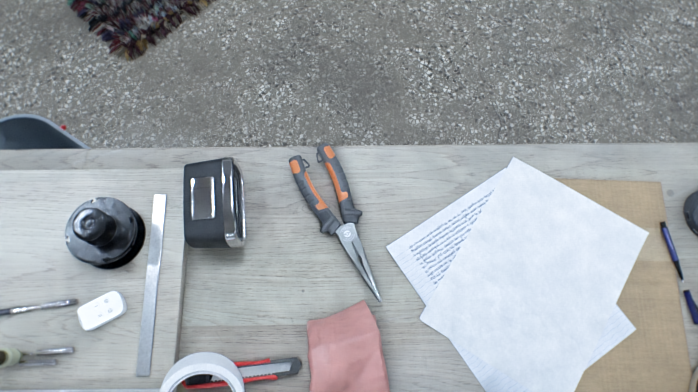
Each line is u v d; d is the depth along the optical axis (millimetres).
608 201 727
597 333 669
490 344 666
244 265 694
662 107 1795
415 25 1883
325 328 646
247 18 1880
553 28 1889
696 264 705
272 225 712
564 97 1800
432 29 1879
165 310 656
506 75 1824
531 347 662
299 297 682
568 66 1840
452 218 718
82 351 639
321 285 687
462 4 1915
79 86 1782
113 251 639
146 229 689
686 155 756
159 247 679
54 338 643
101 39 1843
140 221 690
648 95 1809
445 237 710
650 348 665
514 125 1763
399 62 1833
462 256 701
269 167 739
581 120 1773
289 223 713
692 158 754
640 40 1880
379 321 674
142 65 1812
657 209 725
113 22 1849
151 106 1762
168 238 685
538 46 1864
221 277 688
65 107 1756
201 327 668
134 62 1815
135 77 1797
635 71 1839
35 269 669
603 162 750
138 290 663
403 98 1788
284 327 670
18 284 663
